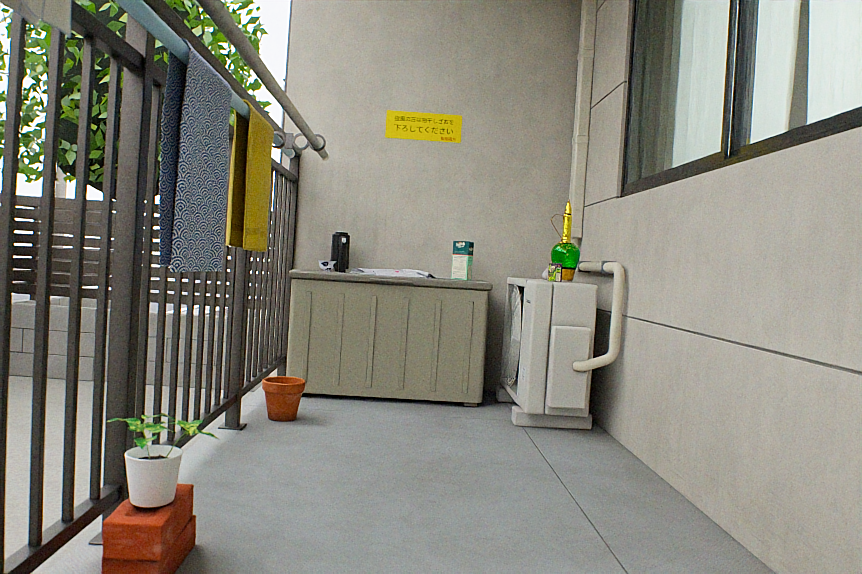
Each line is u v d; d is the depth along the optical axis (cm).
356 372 284.6
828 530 122.3
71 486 113.0
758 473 148.1
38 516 102.5
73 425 112.7
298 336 283.1
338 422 245.8
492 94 322.6
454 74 321.6
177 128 137.1
